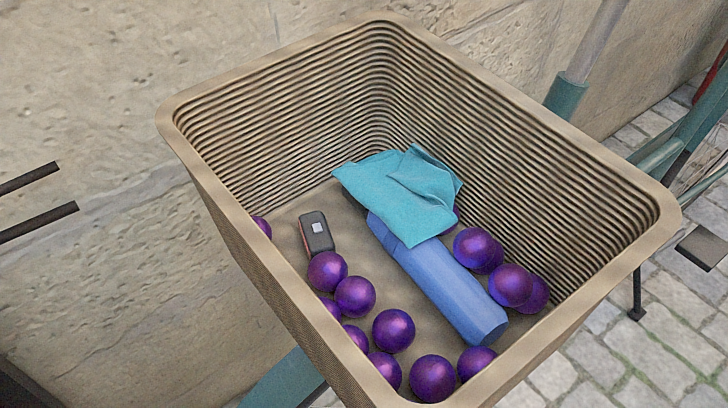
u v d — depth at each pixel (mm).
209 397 1188
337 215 647
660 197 412
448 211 565
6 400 709
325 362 446
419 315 562
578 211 481
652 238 387
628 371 1301
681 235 1234
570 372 1298
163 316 911
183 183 755
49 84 557
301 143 611
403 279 590
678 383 1278
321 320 348
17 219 630
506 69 1116
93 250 727
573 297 357
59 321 765
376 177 618
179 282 881
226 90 510
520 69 1153
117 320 840
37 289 706
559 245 519
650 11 1391
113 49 578
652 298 1427
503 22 1004
